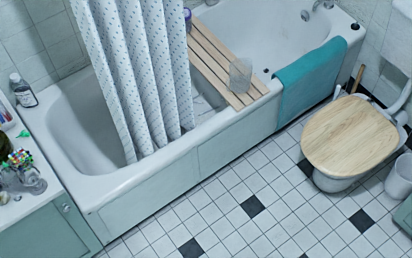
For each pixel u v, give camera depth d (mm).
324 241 2449
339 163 2166
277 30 2873
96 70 1620
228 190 2611
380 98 2690
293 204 2559
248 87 2268
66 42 2209
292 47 2835
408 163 2503
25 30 2023
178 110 2186
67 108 2376
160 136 2109
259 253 2425
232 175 2658
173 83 1845
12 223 1716
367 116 2293
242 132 2417
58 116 2338
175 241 2470
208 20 2627
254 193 2598
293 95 2426
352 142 2221
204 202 2578
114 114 1824
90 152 2557
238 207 2558
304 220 2510
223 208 2557
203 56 2375
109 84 1614
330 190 2553
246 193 2599
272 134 2789
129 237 2487
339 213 2526
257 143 2659
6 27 1955
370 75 2655
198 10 2564
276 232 2480
